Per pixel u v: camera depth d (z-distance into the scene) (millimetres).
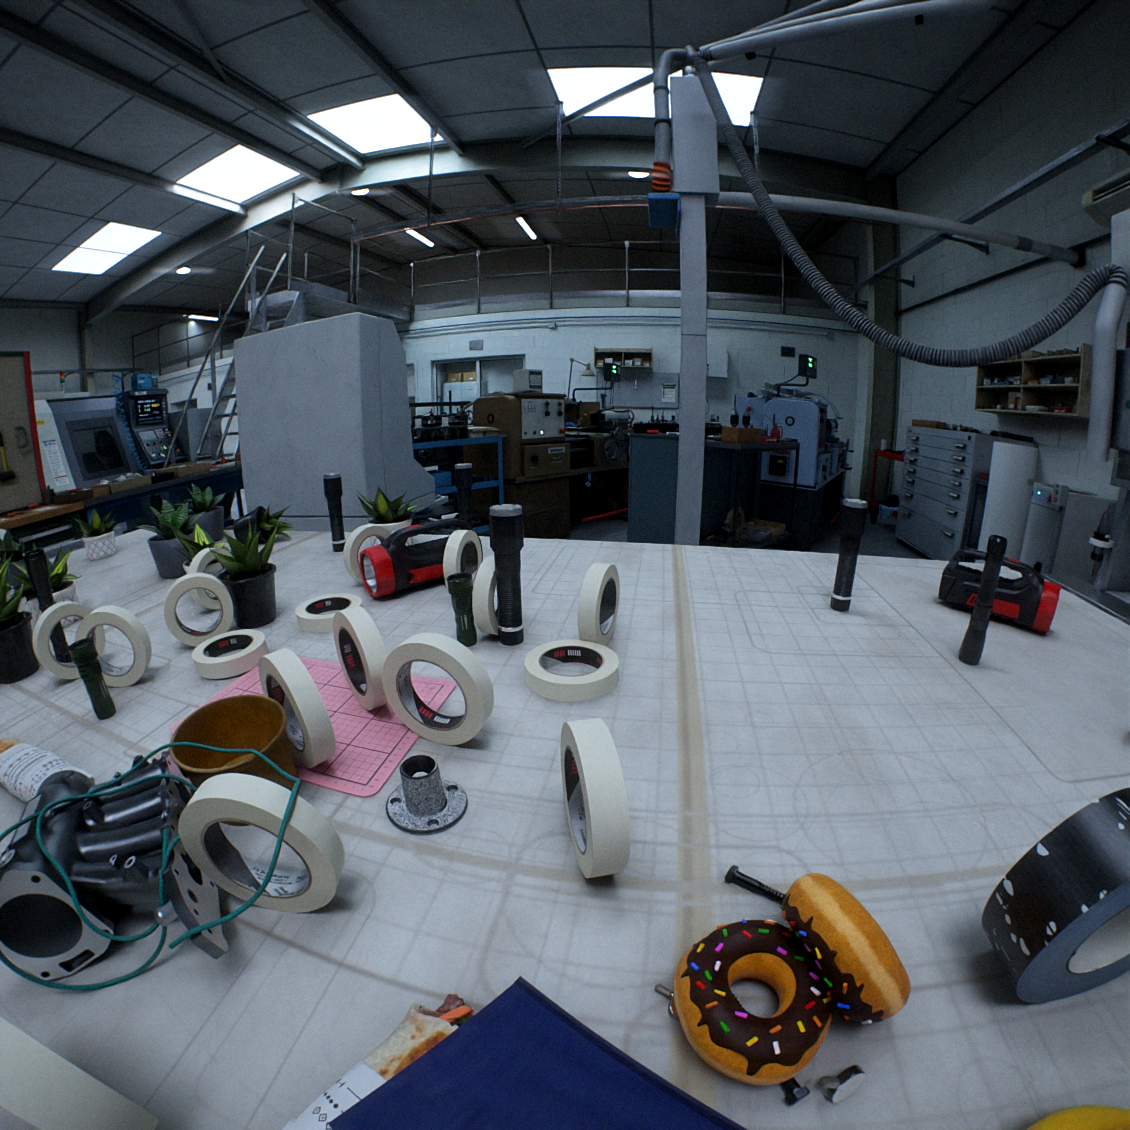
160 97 2898
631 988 238
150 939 218
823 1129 141
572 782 373
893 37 2282
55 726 409
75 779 276
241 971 217
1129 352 787
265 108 3580
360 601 790
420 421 3132
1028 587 670
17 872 159
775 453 3898
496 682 604
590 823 282
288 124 4021
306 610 747
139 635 514
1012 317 3010
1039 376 2716
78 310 6931
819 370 6946
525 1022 197
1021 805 329
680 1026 211
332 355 1503
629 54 3277
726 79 3473
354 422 1564
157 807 294
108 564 1081
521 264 11023
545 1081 165
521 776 440
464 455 4173
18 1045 81
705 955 223
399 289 11653
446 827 369
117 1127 88
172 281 7936
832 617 782
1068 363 2398
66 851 208
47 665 469
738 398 4052
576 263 10822
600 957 261
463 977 243
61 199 3736
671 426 3430
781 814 378
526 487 3991
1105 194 1381
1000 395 3345
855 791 393
